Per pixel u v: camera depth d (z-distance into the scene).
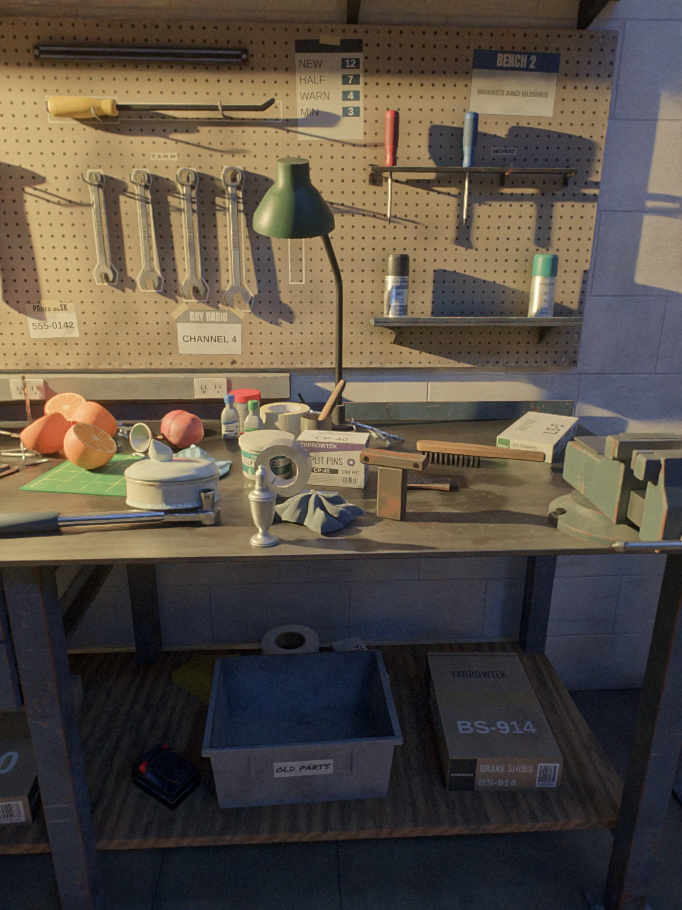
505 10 1.390
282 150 1.436
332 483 1.184
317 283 1.531
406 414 1.640
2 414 1.585
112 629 1.823
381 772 1.289
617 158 1.497
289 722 1.519
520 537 0.981
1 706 1.026
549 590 1.731
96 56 1.347
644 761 1.159
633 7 1.401
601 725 1.831
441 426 1.589
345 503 1.053
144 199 1.441
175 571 1.775
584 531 0.968
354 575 1.809
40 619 0.992
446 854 1.439
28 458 1.334
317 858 1.428
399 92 1.412
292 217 1.060
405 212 1.491
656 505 0.822
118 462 1.305
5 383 1.537
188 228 1.465
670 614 1.071
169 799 1.277
